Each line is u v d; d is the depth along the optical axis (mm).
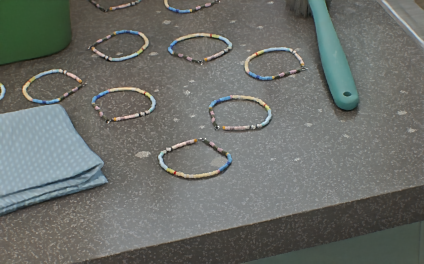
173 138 1061
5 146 1053
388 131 1046
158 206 972
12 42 1191
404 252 1035
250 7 1280
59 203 985
